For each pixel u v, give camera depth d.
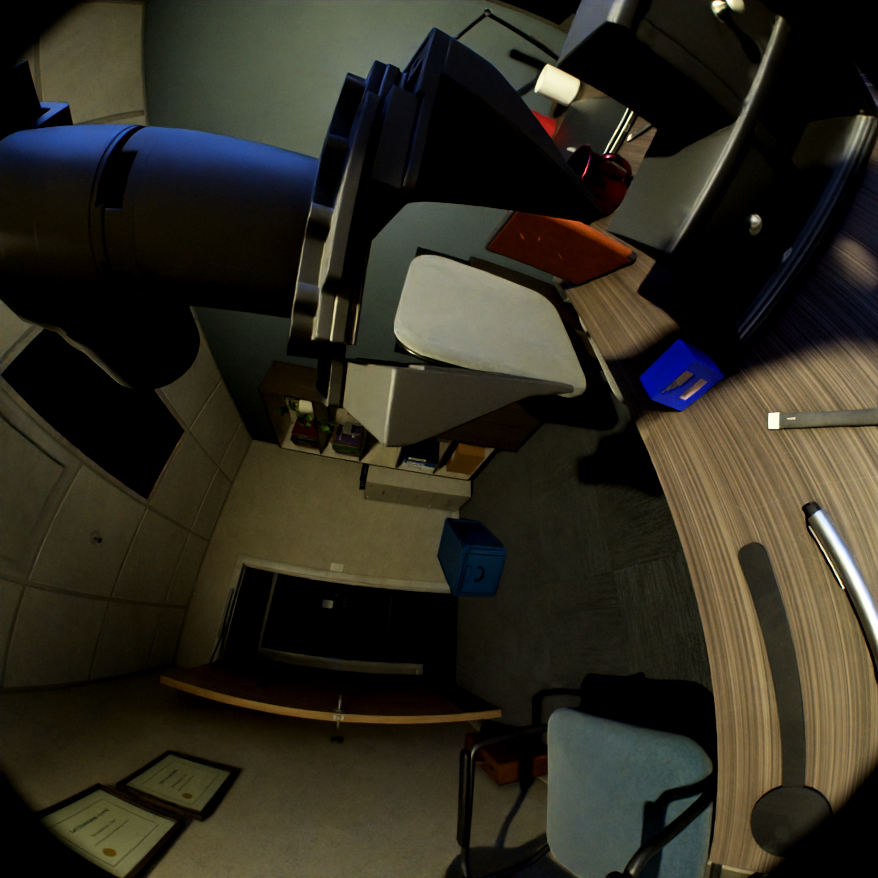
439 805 0.626
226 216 0.053
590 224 0.388
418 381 0.069
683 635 0.610
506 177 0.083
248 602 2.870
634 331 0.288
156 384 0.115
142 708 0.748
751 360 0.156
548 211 0.097
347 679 2.699
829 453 0.096
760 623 0.110
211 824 0.305
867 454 0.071
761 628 0.108
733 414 0.169
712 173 0.097
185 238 0.051
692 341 0.212
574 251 0.314
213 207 0.051
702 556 0.171
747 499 0.147
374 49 0.576
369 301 1.490
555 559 1.322
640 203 0.157
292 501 2.561
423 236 1.193
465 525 2.215
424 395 0.070
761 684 0.092
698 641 0.558
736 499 0.156
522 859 0.332
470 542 1.877
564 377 0.571
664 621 0.688
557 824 0.332
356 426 2.479
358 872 0.282
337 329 0.062
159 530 1.448
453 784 0.770
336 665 2.761
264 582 3.065
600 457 1.180
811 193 0.078
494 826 0.497
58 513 0.709
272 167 0.055
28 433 0.568
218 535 2.168
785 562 0.110
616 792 0.277
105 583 0.957
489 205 0.103
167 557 1.530
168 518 1.548
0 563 0.396
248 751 0.776
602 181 0.294
